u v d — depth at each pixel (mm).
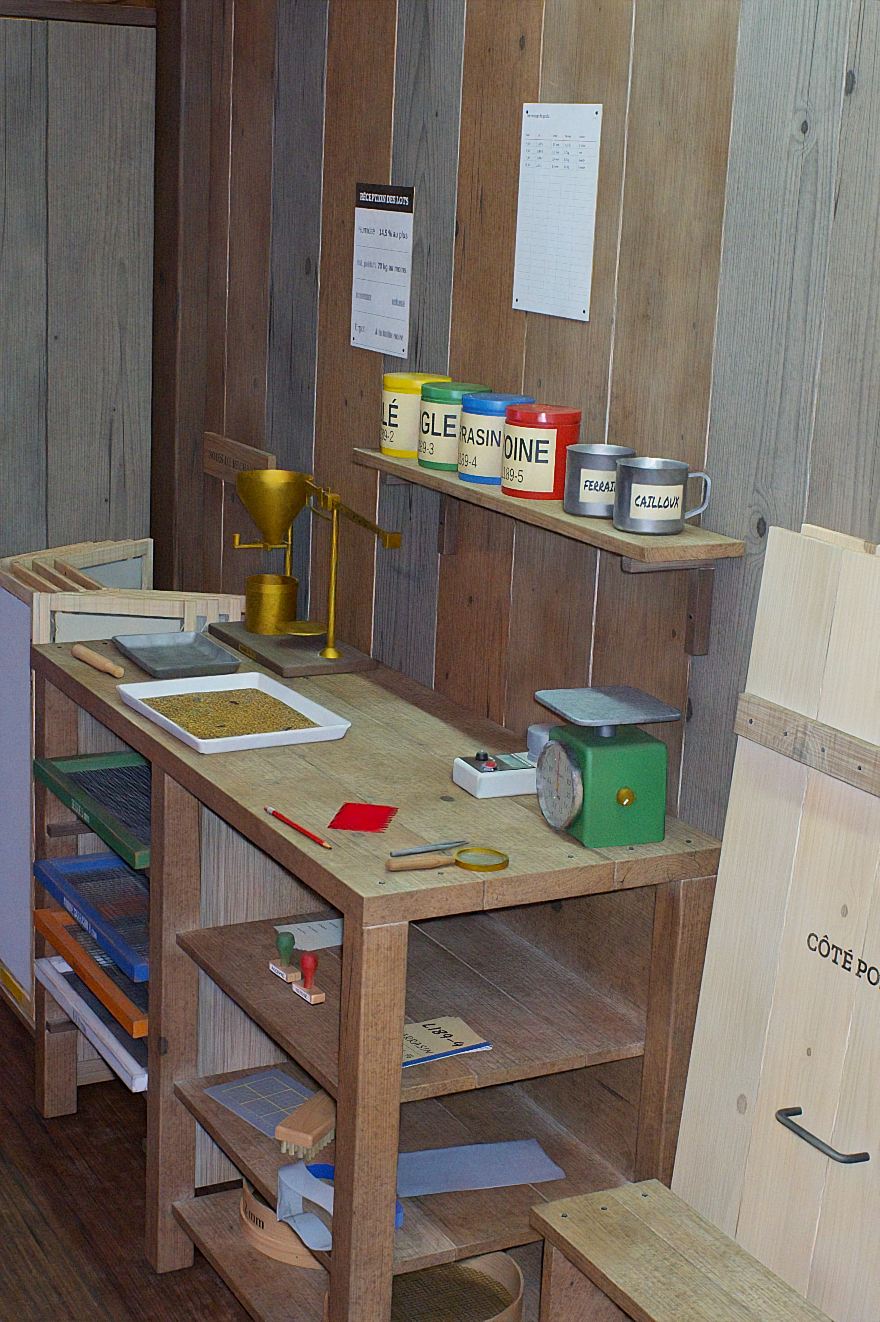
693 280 2625
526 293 2982
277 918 3105
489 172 3057
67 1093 3648
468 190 3117
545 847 2591
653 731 2783
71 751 3497
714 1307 2256
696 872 2621
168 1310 3071
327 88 3518
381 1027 2452
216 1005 3165
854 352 2358
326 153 3540
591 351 2847
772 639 2413
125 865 3567
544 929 3017
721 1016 2499
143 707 3057
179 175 3985
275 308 3776
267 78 3735
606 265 2798
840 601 2307
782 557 2397
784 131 2441
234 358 3967
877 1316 2251
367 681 3354
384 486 3441
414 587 3372
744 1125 2459
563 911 2965
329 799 2740
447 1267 2971
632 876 2573
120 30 3991
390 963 2437
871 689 2261
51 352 4076
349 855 2528
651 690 2779
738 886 2470
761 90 2474
